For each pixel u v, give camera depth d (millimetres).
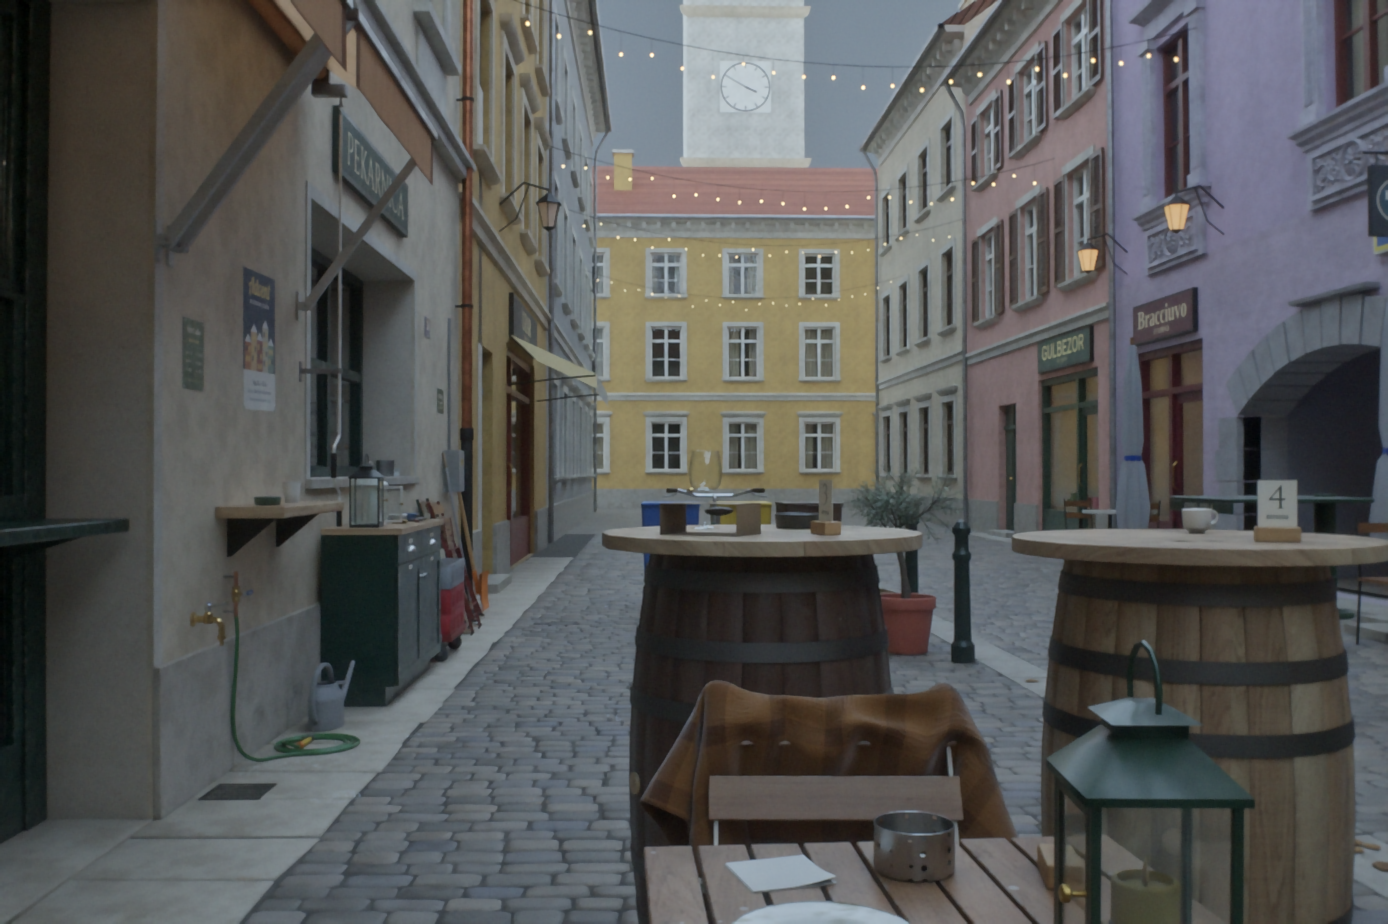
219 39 4637
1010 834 1902
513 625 9218
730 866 1393
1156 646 2201
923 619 7683
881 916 1198
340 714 5487
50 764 4003
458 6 10393
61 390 4015
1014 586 12258
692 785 1949
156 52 4035
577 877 3467
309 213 5861
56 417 4014
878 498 7591
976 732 1929
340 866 3554
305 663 5722
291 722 5494
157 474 4051
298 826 3951
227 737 4657
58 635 4008
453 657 7580
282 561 5458
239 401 4887
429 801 4264
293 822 3997
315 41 4061
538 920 3129
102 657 4012
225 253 4720
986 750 1927
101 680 4011
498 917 3150
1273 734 2132
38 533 3362
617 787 4456
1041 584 12445
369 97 4405
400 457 8478
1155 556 2123
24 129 3884
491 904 3246
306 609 5747
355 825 3974
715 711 1948
